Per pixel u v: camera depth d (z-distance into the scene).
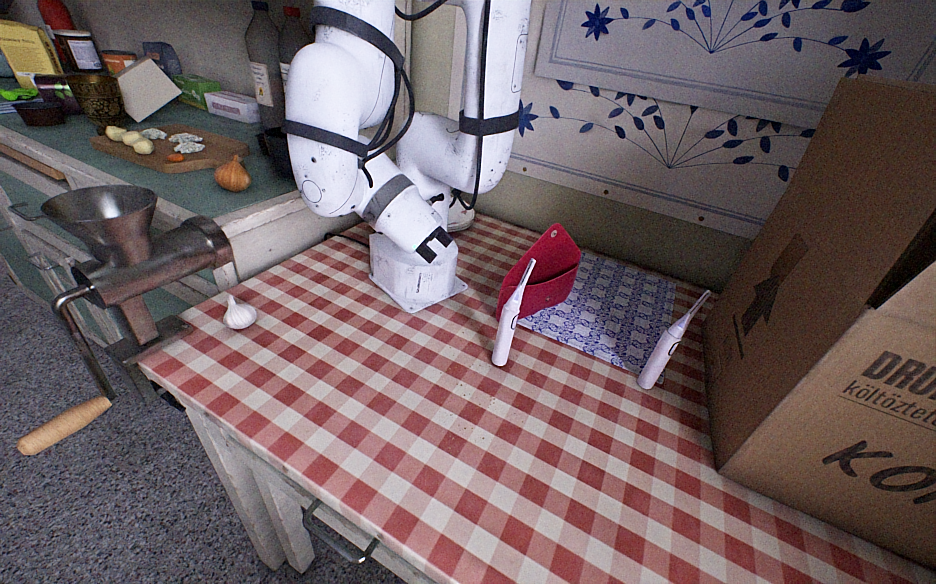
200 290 0.717
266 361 0.496
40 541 0.939
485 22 0.351
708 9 0.591
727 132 0.658
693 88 0.646
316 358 0.511
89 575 0.898
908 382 0.309
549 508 0.388
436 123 0.488
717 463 0.446
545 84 0.755
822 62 0.561
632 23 0.643
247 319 0.523
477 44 0.370
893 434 0.333
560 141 0.793
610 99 0.715
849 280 0.329
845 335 0.313
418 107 0.911
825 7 0.535
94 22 1.287
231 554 0.964
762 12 0.567
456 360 0.539
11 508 0.987
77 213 0.409
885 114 0.342
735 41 0.595
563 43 0.701
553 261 0.620
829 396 0.341
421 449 0.423
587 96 0.731
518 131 0.823
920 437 0.325
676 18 0.613
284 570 0.951
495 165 0.459
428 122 0.493
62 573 0.895
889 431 0.333
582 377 0.541
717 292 0.779
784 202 0.518
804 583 0.360
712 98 0.642
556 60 0.719
